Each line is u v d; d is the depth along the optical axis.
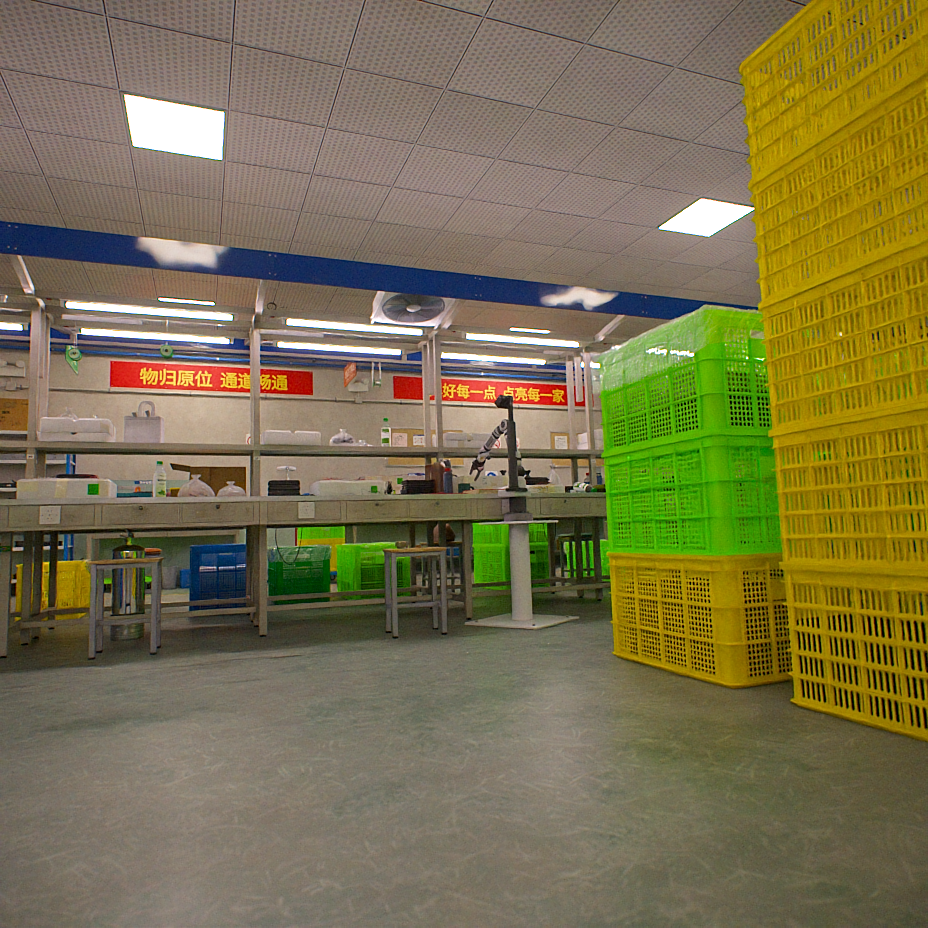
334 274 3.776
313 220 5.653
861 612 1.741
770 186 2.040
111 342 4.810
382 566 5.495
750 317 2.348
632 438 2.774
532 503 4.146
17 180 4.886
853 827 1.167
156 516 3.389
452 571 5.764
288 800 1.369
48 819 1.313
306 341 4.752
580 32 3.609
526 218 5.744
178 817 1.302
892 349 1.666
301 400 8.895
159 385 8.291
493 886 1.012
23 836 1.240
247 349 5.170
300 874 1.067
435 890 1.006
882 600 1.699
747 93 2.134
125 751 1.726
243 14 3.409
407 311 4.293
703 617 2.290
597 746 1.643
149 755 1.687
